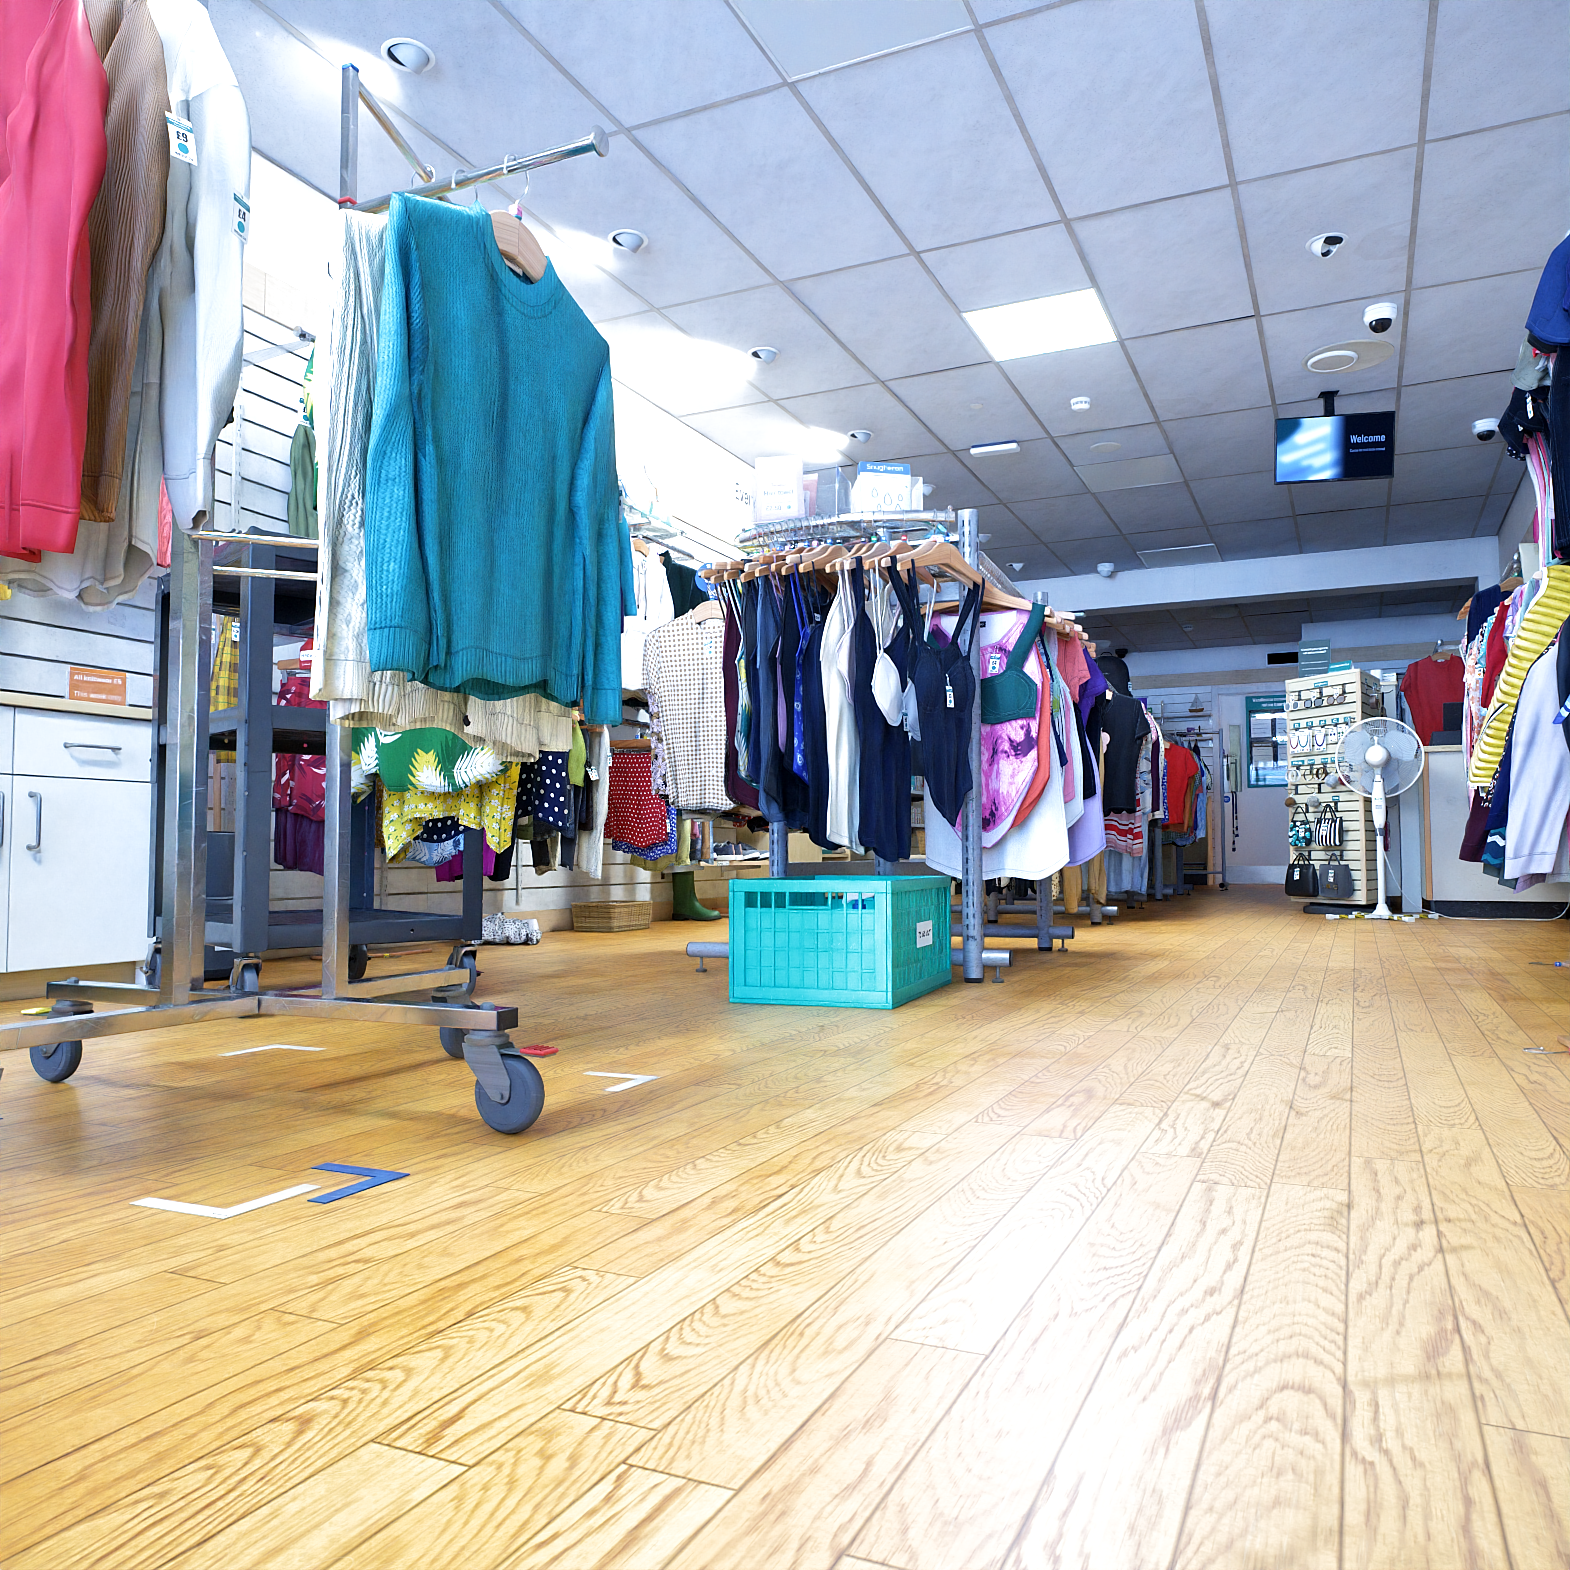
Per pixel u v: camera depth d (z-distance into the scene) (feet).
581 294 17.244
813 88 12.610
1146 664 45.288
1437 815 21.656
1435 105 12.920
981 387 20.741
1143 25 11.662
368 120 13.137
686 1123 5.268
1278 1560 2.008
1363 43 11.937
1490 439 22.426
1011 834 11.663
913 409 21.774
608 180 14.320
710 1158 4.663
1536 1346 2.872
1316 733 23.057
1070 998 9.735
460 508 4.864
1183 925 19.364
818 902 11.340
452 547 4.819
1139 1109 5.530
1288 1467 2.311
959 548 11.166
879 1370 2.749
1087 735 13.721
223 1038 7.740
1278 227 15.433
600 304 17.560
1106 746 20.155
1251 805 43.859
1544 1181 4.306
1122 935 17.079
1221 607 36.946
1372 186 14.493
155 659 10.184
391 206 4.609
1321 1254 3.533
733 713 10.692
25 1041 4.639
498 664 5.036
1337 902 22.622
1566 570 10.556
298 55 12.068
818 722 10.178
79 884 10.139
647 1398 2.611
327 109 12.944
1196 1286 3.275
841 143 13.588
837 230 15.486
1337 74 12.409
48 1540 2.076
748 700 10.552
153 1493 2.228
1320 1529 2.100
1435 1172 4.431
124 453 4.357
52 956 9.914
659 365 19.768
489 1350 2.866
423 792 6.881
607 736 16.929
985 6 11.401
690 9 11.420
